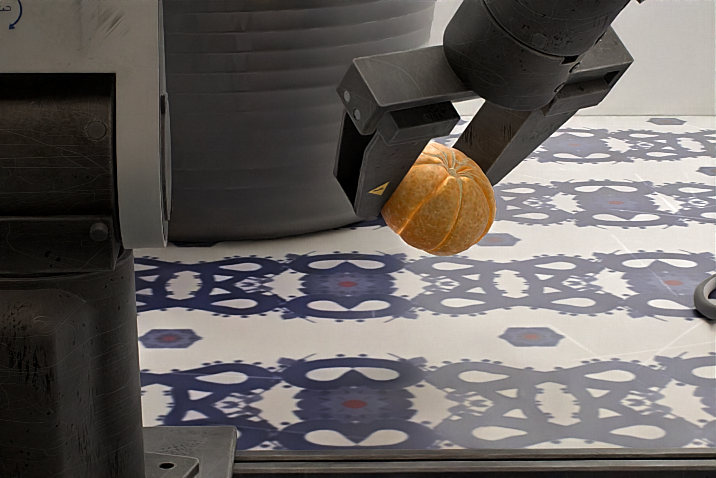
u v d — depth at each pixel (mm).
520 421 714
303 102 960
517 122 758
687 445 689
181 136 953
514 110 759
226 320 849
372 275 929
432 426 708
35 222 518
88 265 527
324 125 974
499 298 887
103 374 540
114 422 548
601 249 983
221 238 987
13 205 519
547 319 852
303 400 738
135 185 517
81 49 517
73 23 514
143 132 516
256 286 907
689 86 1383
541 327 840
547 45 667
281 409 727
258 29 930
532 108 704
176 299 884
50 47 516
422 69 692
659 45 1373
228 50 932
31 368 504
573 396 744
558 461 621
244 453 628
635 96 1384
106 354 540
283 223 988
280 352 801
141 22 521
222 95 943
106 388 542
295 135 967
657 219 1052
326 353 800
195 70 935
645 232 1021
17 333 503
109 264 527
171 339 820
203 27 924
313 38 946
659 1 1363
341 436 697
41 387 506
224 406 731
